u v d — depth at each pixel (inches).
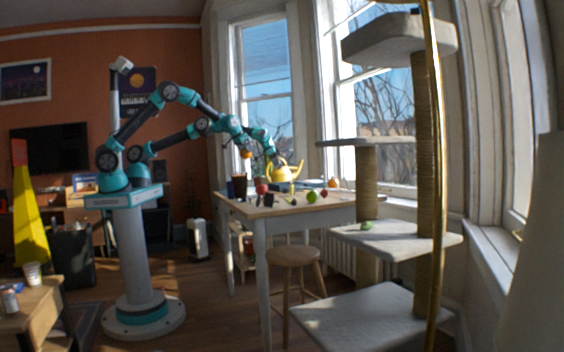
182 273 102.33
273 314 72.54
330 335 34.27
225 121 66.05
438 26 28.97
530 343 7.19
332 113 99.16
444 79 52.42
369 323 35.84
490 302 32.90
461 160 51.31
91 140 129.07
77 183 122.12
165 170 130.82
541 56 16.01
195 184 137.86
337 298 43.72
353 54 34.31
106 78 128.95
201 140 146.58
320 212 55.44
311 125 105.25
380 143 38.73
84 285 87.86
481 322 36.24
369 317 37.28
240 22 112.74
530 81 18.57
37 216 100.46
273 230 52.64
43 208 113.08
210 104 127.88
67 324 53.08
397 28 27.78
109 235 122.85
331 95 98.59
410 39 28.59
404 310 37.87
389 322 35.45
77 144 124.54
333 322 37.09
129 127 58.07
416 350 39.58
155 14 132.00
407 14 27.48
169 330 64.90
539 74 16.81
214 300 81.44
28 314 37.29
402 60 36.38
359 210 47.06
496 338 9.57
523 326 7.72
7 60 111.13
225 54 115.21
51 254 82.37
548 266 7.11
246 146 68.73
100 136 130.37
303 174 107.73
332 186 71.84
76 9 111.58
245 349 58.39
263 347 58.88
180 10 131.78
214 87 120.01
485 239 36.50
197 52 142.28
